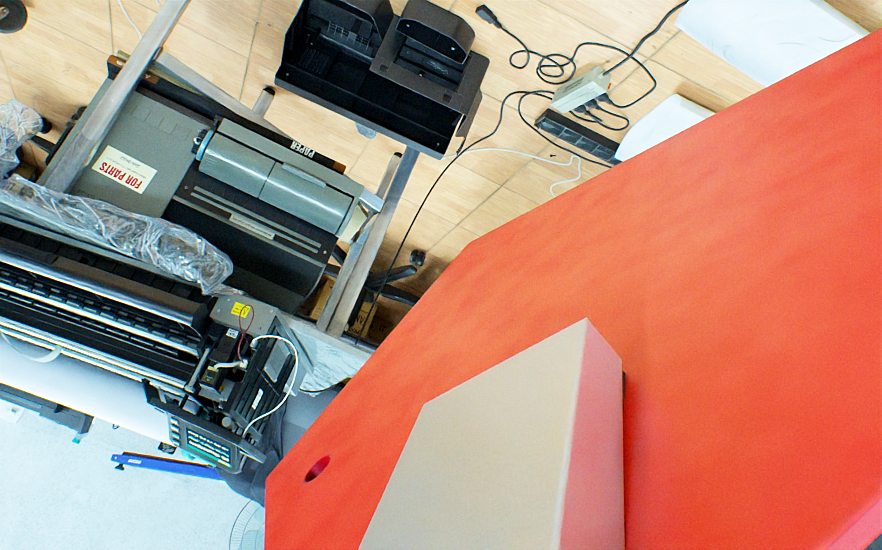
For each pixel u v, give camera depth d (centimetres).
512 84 201.7
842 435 6.5
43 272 160.2
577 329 9.0
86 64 279.5
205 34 234.4
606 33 174.4
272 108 258.5
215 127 182.6
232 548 403.8
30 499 387.3
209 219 184.0
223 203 184.8
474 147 234.3
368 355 174.6
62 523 387.8
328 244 188.7
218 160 180.1
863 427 6.4
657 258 11.1
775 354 7.8
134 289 157.3
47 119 336.8
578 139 207.4
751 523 6.4
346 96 211.2
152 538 395.8
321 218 184.1
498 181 246.5
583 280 12.1
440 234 296.0
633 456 7.9
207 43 238.3
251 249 188.1
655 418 8.2
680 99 177.2
